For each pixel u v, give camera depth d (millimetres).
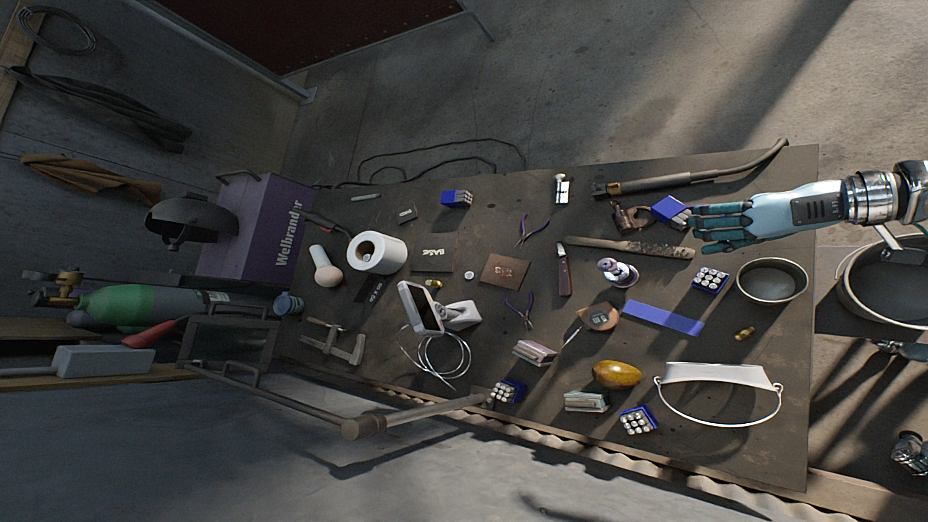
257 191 1741
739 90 1673
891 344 1092
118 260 2489
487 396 996
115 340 2322
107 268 2447
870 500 1000
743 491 1113
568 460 911
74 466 624
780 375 727
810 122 1518
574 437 1388
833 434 1284
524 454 917
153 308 1479
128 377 1167
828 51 1543
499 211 1123
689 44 1829
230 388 1195
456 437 982
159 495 570
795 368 719
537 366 961
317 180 3051
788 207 383
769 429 717
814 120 1513
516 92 2273
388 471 739
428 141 2540
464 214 1183
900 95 1401
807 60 1572
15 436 705
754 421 730
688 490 816
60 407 873
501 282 1057
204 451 734
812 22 1595
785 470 693
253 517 542
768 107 1603
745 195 824
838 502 1027
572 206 1014
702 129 1711
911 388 1221
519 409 958
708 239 434
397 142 2688
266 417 966
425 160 2513
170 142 2591
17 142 2106
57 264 2262
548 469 842
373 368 1220
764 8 1700
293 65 2942
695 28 1832
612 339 889
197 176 2828
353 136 2952
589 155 1950
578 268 967
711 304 809
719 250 431
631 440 823
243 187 1811
